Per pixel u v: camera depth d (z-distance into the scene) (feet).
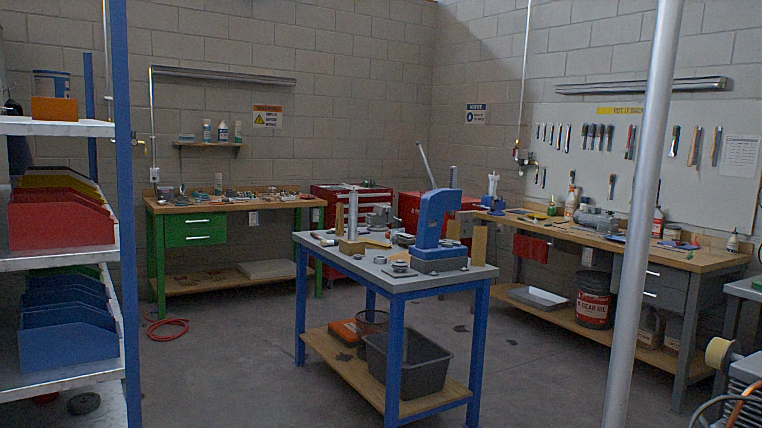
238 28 14.223
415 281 7.422
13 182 7.090
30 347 4.281
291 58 15.191
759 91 9.712
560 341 12.637
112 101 12.861
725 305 10.168
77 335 4.453
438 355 8.766
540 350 12.055
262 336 12.108
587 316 11.628
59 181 5.566
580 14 12.914
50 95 5.881
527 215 13.173
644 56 11.568
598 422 9.124
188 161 14.101
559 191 13.655
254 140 15.008
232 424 8.549
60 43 12.079
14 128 3.767
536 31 14.117
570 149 13.291
